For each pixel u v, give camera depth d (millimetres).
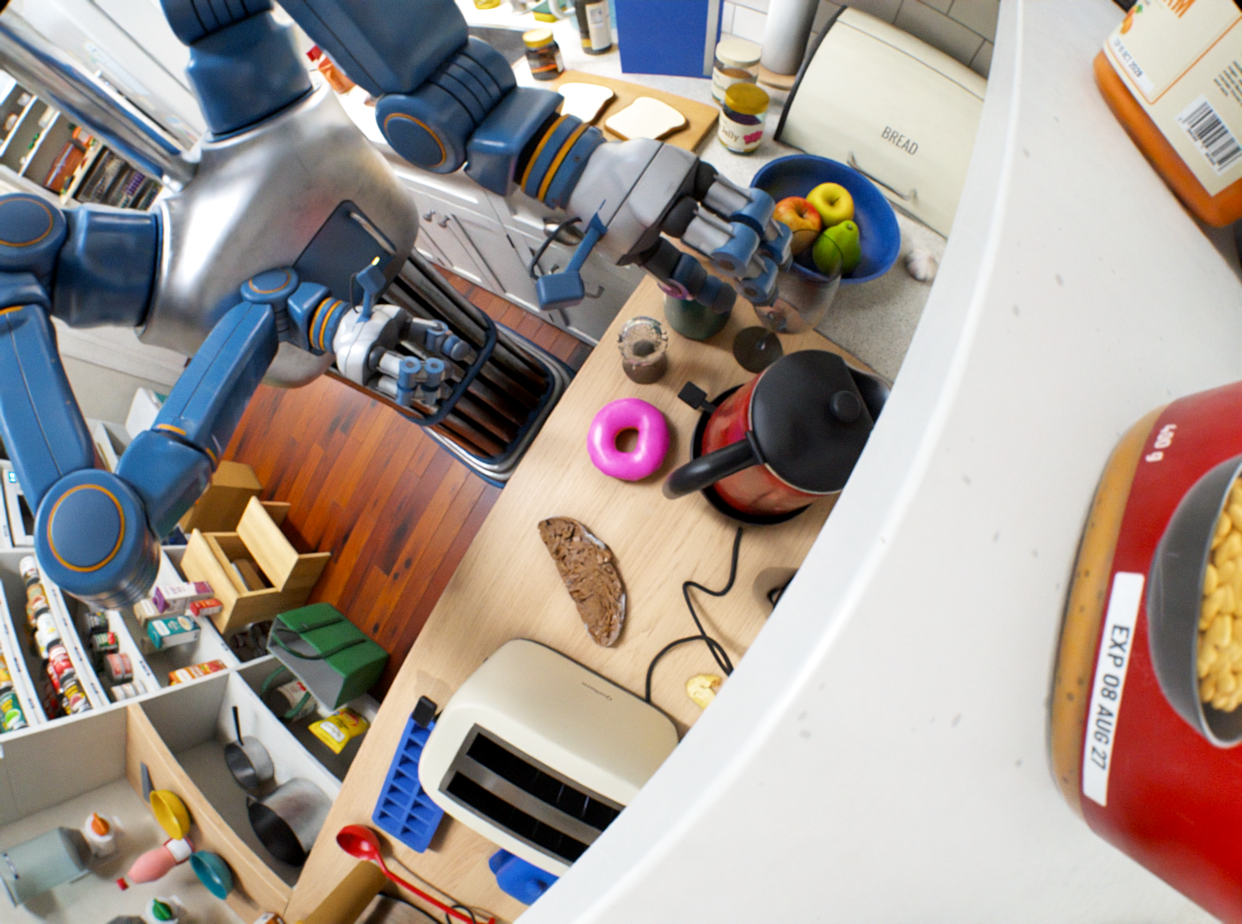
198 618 1062
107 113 140
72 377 1023
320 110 296
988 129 63
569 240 724
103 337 1140
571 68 629
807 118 507
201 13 136
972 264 52
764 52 551
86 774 425
